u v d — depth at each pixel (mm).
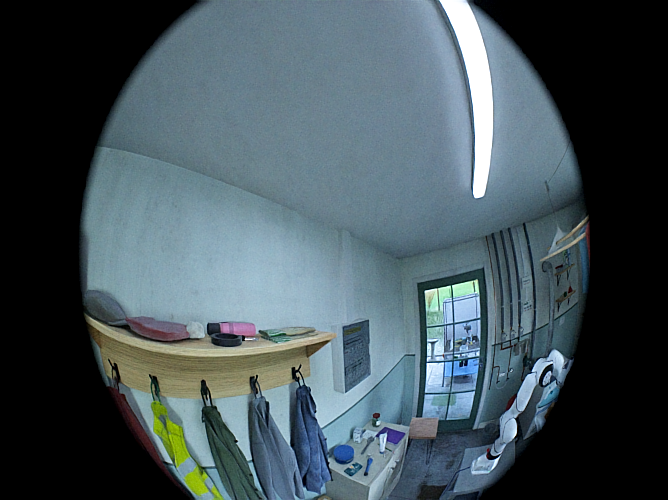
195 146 379
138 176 246
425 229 1248
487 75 120
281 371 641
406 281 2124
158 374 221
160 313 314
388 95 335
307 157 566
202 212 516
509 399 605
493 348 1105
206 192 534
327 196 817
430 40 145
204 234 516
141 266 273
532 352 584
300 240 921
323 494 467
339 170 645
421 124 409
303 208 907
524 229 966
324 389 822
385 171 649
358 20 143
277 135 454
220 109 302
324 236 1087
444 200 830
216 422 300
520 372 661
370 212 987
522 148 281
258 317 645
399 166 614
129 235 228
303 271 898
